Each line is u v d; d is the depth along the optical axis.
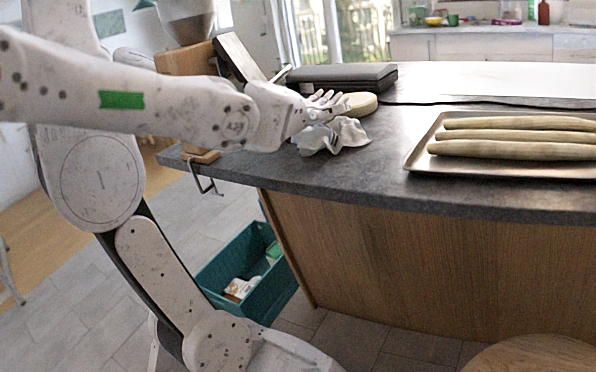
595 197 0.472
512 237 0.862
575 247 0.842
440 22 2.565
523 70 1.166
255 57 3.572
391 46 2.615
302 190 0.528
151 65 0.520
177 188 2.006
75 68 0.181
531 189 0.500
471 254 0.914
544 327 1.006
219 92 0.345
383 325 1.170
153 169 2.257
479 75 1.118
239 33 3.481
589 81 1.024
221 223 1.687
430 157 0.600
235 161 0.591
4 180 1.296
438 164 0.576
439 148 0.590
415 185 0.518
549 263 0.880
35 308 0.701
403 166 0.539
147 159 2.433
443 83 1.043
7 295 0.591
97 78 0.206
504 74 1.121
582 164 0.559
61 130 0.223
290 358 0.734
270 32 3.400
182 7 0.487
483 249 0.898
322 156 0.612
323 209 0.957
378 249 0.980
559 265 0.877
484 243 0.888
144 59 0.504
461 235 0.890
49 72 0.153
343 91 0.978
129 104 0.242
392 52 2.634
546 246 0.856
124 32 3.019
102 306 0.920
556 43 2.389
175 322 0.391
